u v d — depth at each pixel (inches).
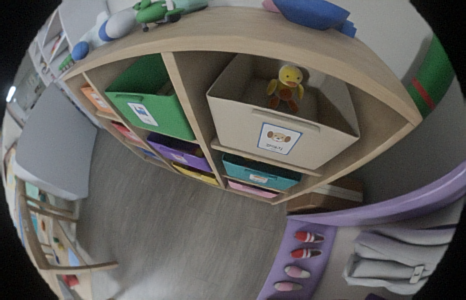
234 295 21.87
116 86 10.94
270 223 30.77
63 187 20.85
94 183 34.39
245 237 29.40
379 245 6.32
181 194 34.17
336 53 3.56
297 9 4.19
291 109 14.99
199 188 34.93
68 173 24.61
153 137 20.32
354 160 7.78
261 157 13.09
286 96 14.49
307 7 3.74
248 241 28.92
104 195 32.80
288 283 20.28
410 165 11.40
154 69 15.24
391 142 4.69
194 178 32.99
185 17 7.01
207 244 28.58
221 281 23.95
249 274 24.87
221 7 9.58
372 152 6.05
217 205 33.01
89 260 20.42
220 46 4.22
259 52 4.08
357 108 8.27
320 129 7.36
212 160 16.20
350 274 8.06
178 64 5.66
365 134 6.99
